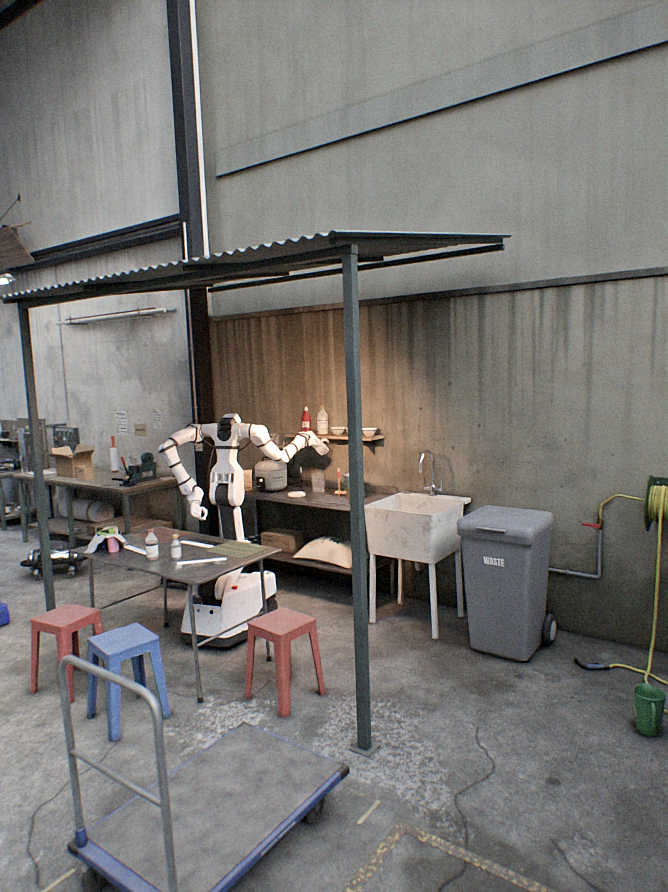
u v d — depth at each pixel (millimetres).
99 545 3970
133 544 4023
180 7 5414
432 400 4564
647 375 3708
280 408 5442
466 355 4367
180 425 6251
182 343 6089
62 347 7328
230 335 5693
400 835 2416
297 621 3409
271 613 3534
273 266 2935
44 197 7181
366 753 2930
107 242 6373
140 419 6620
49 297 4460
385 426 4829
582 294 3868
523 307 4093
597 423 3906
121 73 6146
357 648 2906
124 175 6302
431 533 4030
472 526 3742
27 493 7675
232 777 2506
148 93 5952
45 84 6909
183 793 2421
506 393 4229
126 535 4266
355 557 2850
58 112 6830
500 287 4152
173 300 6091
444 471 4575
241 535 4402
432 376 4541
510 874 2214
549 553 4185
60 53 6684
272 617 3477
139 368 6528
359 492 2806
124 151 6258
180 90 5492
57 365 7437
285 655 3271
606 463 3903
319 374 5146
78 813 2153
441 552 4139
